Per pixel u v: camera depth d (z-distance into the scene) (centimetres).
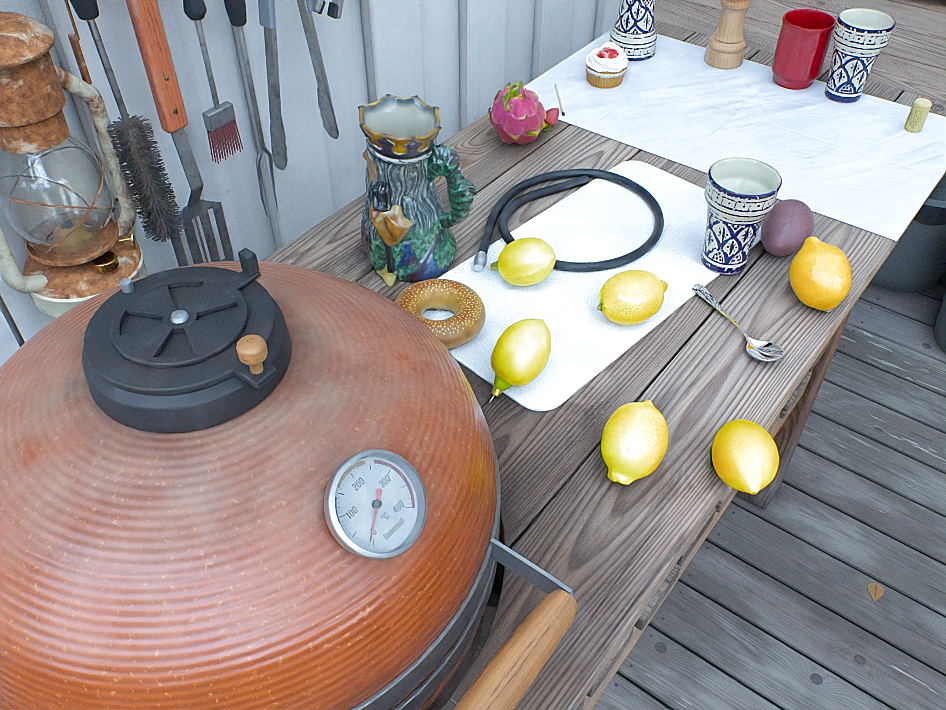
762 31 152.6
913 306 237.4
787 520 186.3
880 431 204.6
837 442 202.1
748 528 184.7
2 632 52.3
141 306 57.8
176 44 106.5
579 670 67.5
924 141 125.3
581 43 187.4
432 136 92.3
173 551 51.4
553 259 96.6
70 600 51.2
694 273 102.9
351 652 54.4
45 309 97.0
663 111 131.6
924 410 209.5
